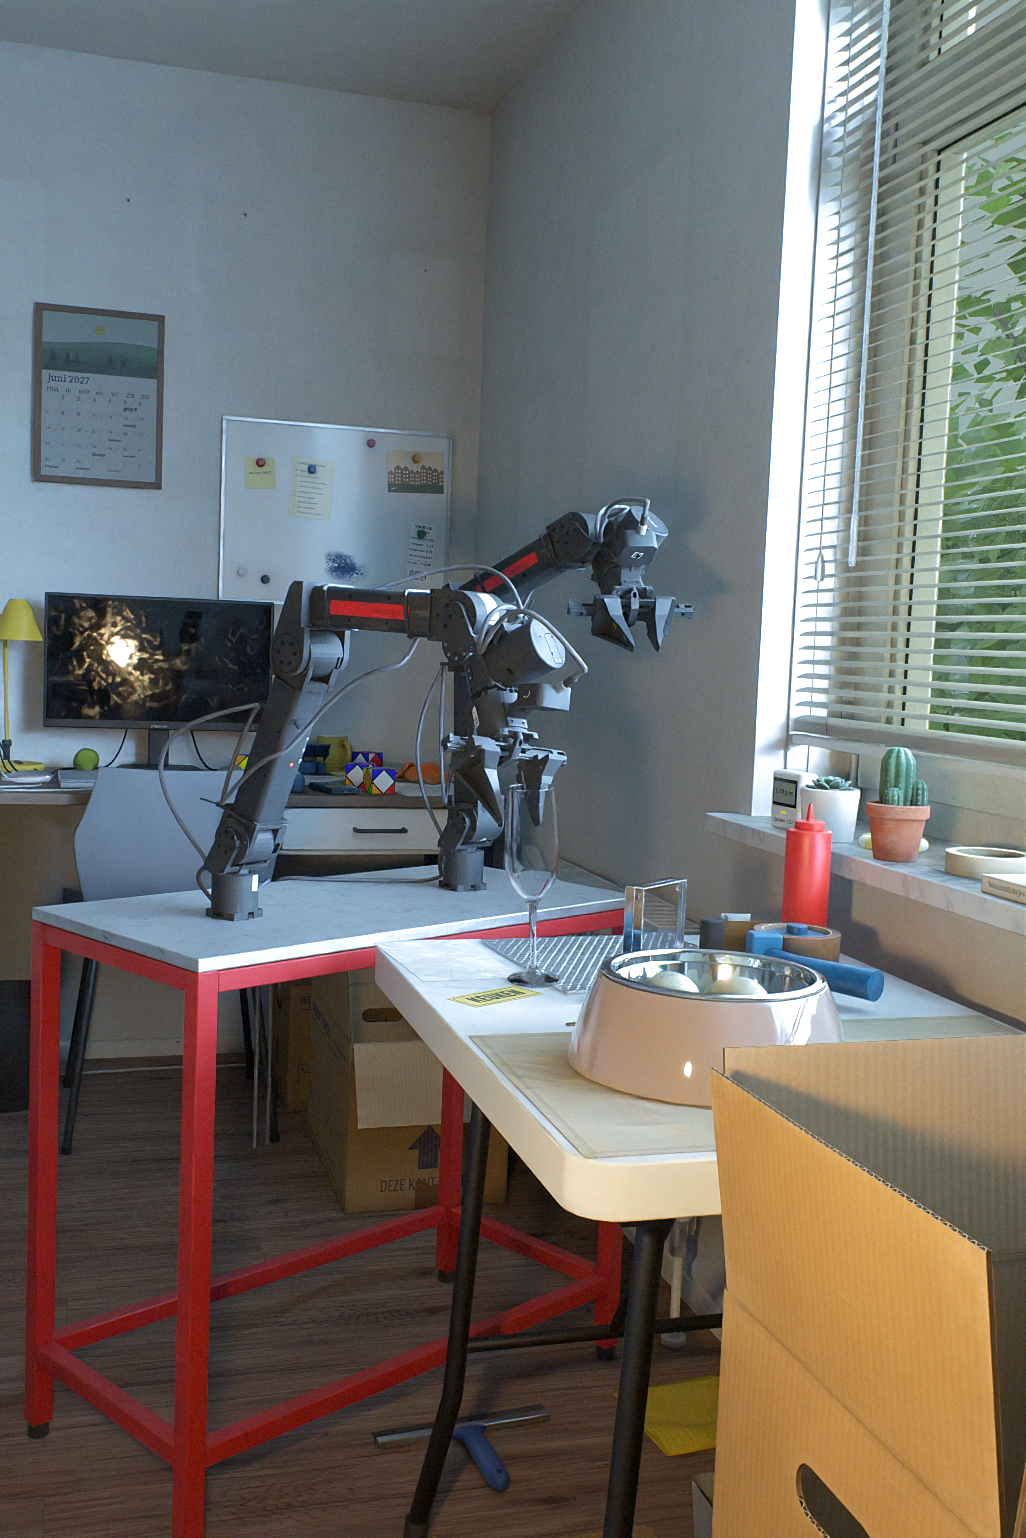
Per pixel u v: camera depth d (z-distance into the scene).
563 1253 2.361
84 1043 3.133
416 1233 2.751
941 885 1.696
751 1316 0.980
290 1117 3.379
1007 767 1.778
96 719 3.596
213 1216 2.793
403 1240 2.717
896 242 2.068
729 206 2.423
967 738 1.870
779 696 2.303
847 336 2.278
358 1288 2.510
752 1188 0.952
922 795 1.866
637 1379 1.245
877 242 2.284
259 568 3.777
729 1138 0.977
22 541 3.621
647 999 1.254
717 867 2.428
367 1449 2.017
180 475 3.712
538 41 3.377
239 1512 1.862
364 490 3.834
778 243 2.251
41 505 3.626
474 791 1.640
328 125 3.735
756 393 2.315
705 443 2.500
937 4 2.192
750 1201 0.958
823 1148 0.848
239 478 3.742
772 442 2.260
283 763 1.883
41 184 3.560
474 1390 2.186
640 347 2.798
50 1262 1.997
